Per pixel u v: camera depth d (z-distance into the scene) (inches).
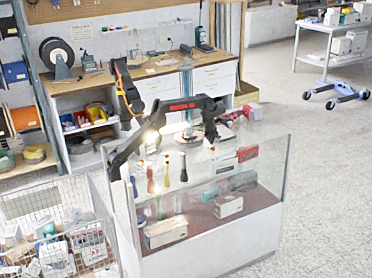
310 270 93.03
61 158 148.09
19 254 70.29
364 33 217.63
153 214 87.10
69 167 132.74
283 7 274.37
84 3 132.36
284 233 104.77
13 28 112.76
